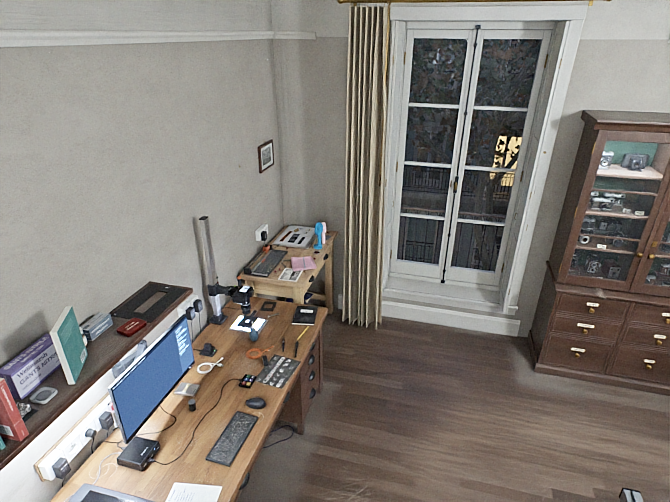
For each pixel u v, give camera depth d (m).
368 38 3.001
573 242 3.170
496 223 3.869
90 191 1.879
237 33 2.856
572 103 3.120
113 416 2.152
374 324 4.011
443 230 4.014
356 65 3.087
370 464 2.844
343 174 3.777
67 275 1.819
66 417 1.913
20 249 1.607
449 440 3.018
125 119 2.024
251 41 3.097
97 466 1.985
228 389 2.404
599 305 3.249
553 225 3.529
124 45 1.967
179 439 2.113
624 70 2.963
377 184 3.530
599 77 3.014
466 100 3.471
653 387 3.427
